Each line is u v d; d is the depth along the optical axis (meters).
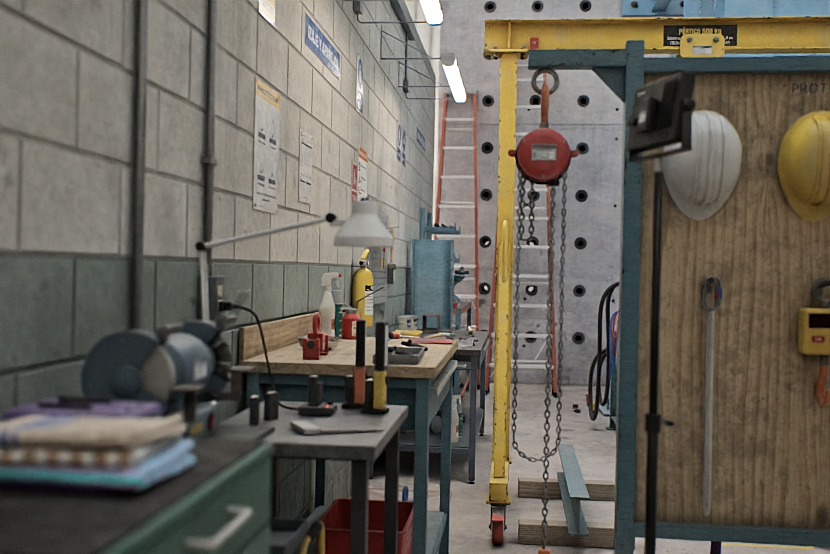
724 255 2.678
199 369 1.749
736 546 4.061
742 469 2.674
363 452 2.015
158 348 1.589
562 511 4.596
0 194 1.507
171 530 1.006
